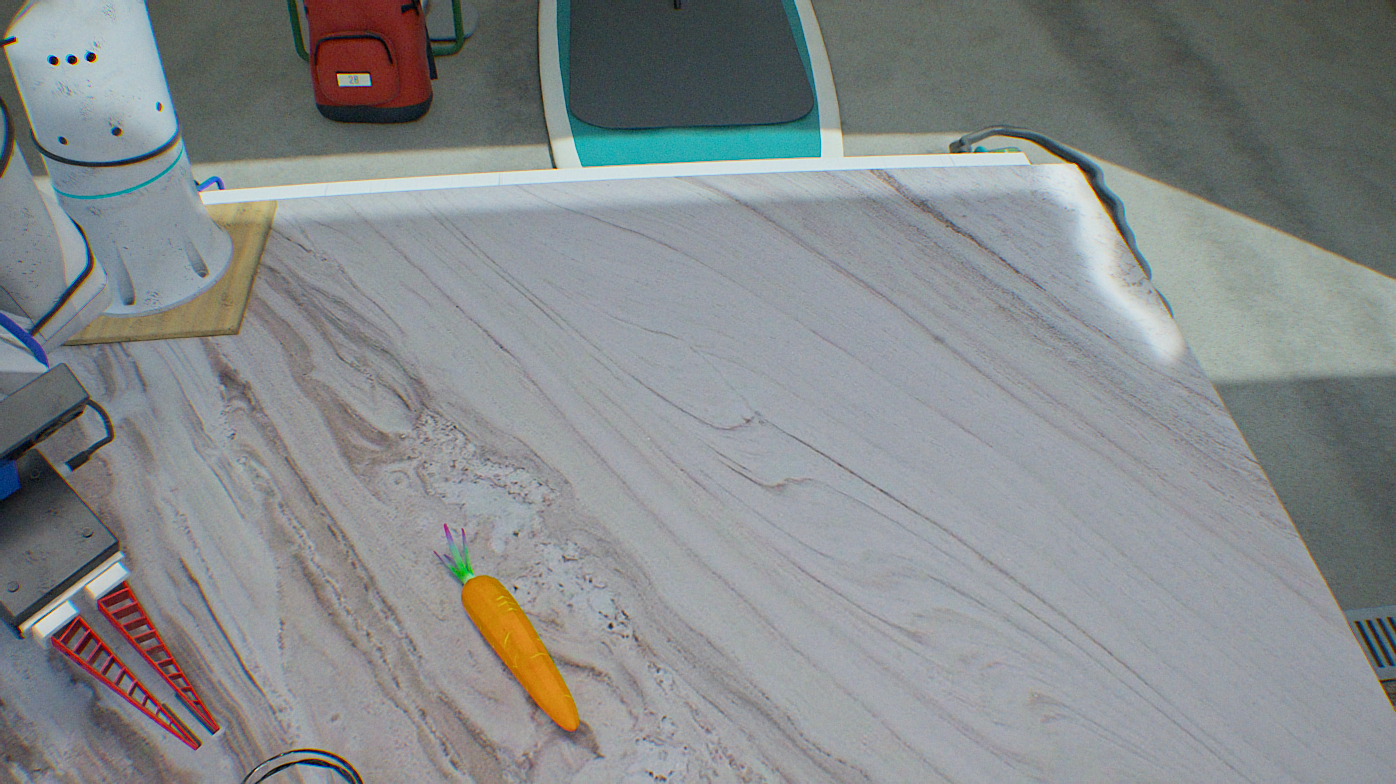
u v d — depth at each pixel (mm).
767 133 2664
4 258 704
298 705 755
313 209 1181
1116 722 753
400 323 1047
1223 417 970
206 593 821
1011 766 730
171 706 750
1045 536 872
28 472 654
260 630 799
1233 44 3167
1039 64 3019
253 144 2680
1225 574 845
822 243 1144
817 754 737
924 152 2671
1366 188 2623
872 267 1116
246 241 1125
